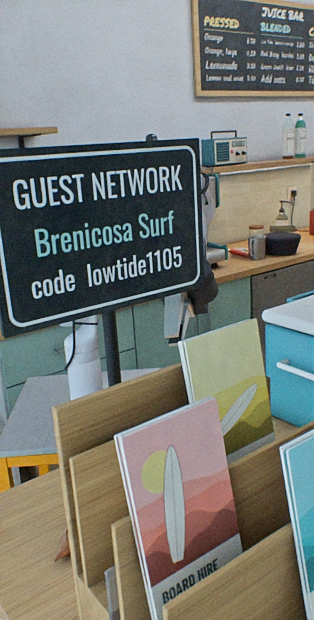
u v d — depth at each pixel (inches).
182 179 23.66
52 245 20.62
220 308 105.20
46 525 37.12
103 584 20.20
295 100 139.63
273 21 128.57
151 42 111.47
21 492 40.91
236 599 17.09
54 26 98.96
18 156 19.17
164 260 23.95
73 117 104.60
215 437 18.76
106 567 20.43
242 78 126.36
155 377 21.11
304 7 133.68
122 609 17.82
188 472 18.10
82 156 20.63
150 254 23.43
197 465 18.31
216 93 122.73
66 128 104.19
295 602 19.22
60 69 101.21
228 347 22.11
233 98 127.28
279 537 17.83
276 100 135.64
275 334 47.12
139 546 17.30
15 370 82.01
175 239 24.09
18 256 19.90
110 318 23.39
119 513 20.28
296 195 144.58
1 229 19.33
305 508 18.04
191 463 18.16
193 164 23.86
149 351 96.78
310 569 18.20
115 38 106.56
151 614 17.62
